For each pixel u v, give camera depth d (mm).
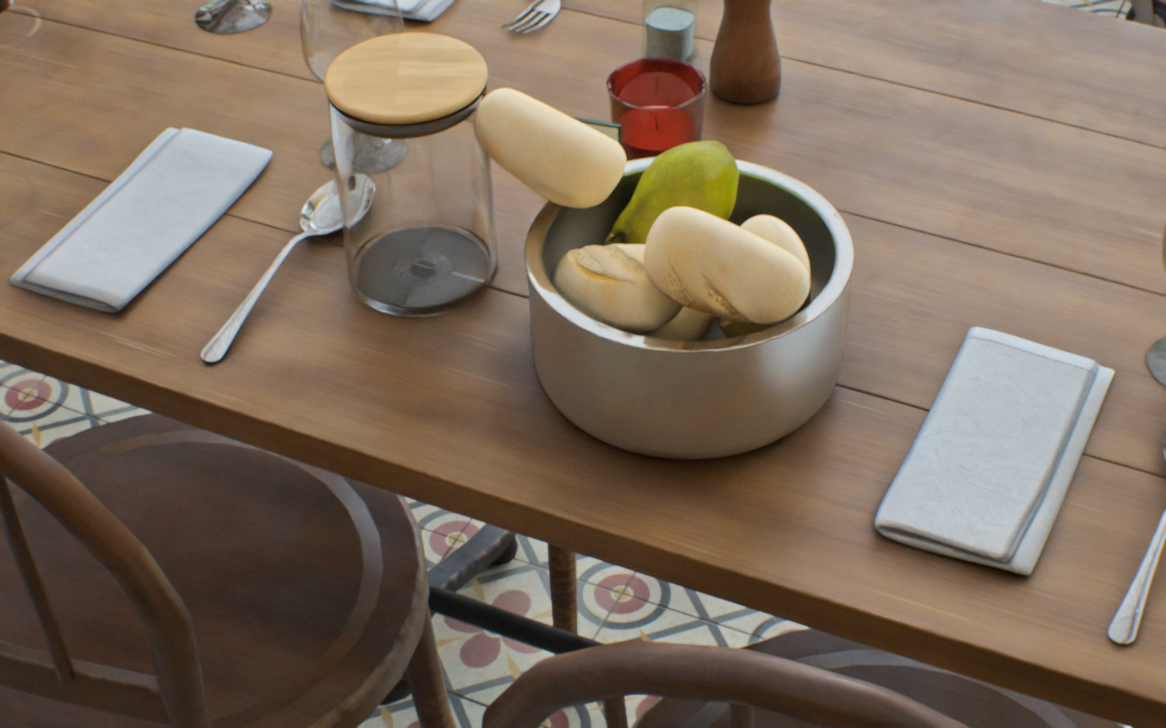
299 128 1474
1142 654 1059
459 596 1845
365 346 1276
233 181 1409
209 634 1476
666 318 1160
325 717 1414
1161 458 1178
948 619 1084
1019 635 1073
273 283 1329
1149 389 1227
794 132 1455
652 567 1146
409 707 2014
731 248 1107
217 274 1338
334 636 1473
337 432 1213
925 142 1442
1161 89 1495
